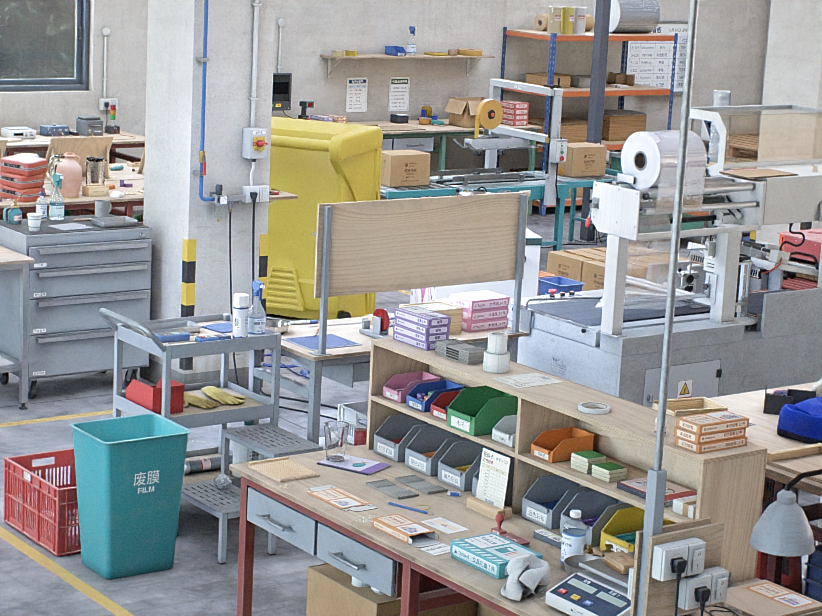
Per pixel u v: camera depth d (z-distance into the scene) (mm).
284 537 6488
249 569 6743
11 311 10367
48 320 10298
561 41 18148
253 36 10414
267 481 6520
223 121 10424
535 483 6283
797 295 9777
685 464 6006
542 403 6146
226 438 8380
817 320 9903
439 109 17467
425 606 5986
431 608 6002
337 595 6668
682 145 4844
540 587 5573
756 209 9471
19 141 14525
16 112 15071
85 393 10589
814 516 7377
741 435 5735
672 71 18089
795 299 9774
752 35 19598
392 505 6331
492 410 6464
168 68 10457
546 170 14957
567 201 17644
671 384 9372
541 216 17440
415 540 5990
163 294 10704
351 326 9080
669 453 6060
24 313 10097
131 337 8404
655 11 17961
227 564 8015
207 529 8440
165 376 8188
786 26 13208
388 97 17113
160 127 10580
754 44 19639
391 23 16979
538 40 17984
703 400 7816
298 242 12007
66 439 9696
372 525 6104
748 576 5793
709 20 19208
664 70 18965
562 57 18193
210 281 10571
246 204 10610
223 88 10384
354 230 8484
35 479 8115
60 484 8510
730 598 5592
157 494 7793
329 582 6702
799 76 13150
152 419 8041
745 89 19688
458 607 6604
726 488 5661
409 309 6873
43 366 10334
